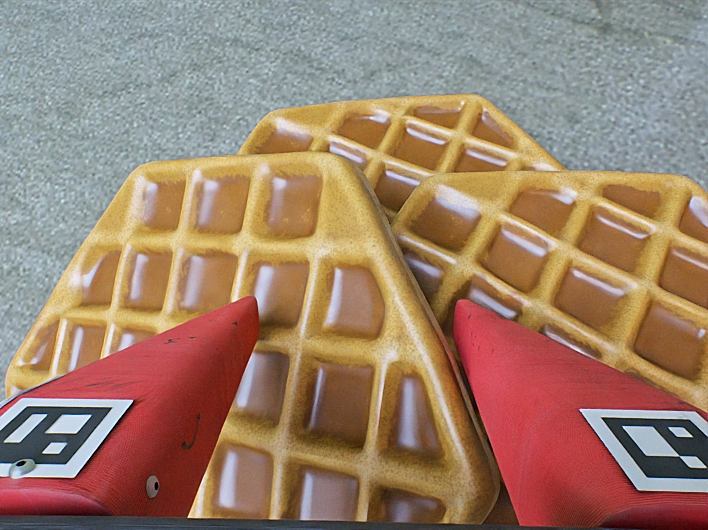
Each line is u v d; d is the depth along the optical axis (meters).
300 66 0.292
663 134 0.251
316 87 0.287
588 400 0.085
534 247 0.190
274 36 0.300
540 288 0.179
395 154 0.236
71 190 0.293
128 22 0.319
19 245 0.289
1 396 0.267
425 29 0.286
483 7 0.284
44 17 0.331
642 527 0.064
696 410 0.083
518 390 0.096
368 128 0.244
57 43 0.323
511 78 0.271
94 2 0.328
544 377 0.095
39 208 0.293
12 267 0.286
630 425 0.078
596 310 0.181
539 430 0.084
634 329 0.172
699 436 0.075
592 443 0.075
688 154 0.246
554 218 0.198
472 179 0.199
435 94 0.275
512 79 0.270
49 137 0.305
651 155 0.249
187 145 0.290
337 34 0.294
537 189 0.202
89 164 0.296
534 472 0.082
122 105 0.304
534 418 0.087
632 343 0.171
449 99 0.247
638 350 0.174
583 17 0.274
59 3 0.332
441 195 0.200
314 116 0.240
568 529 0.056
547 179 0.200
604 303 0.182
